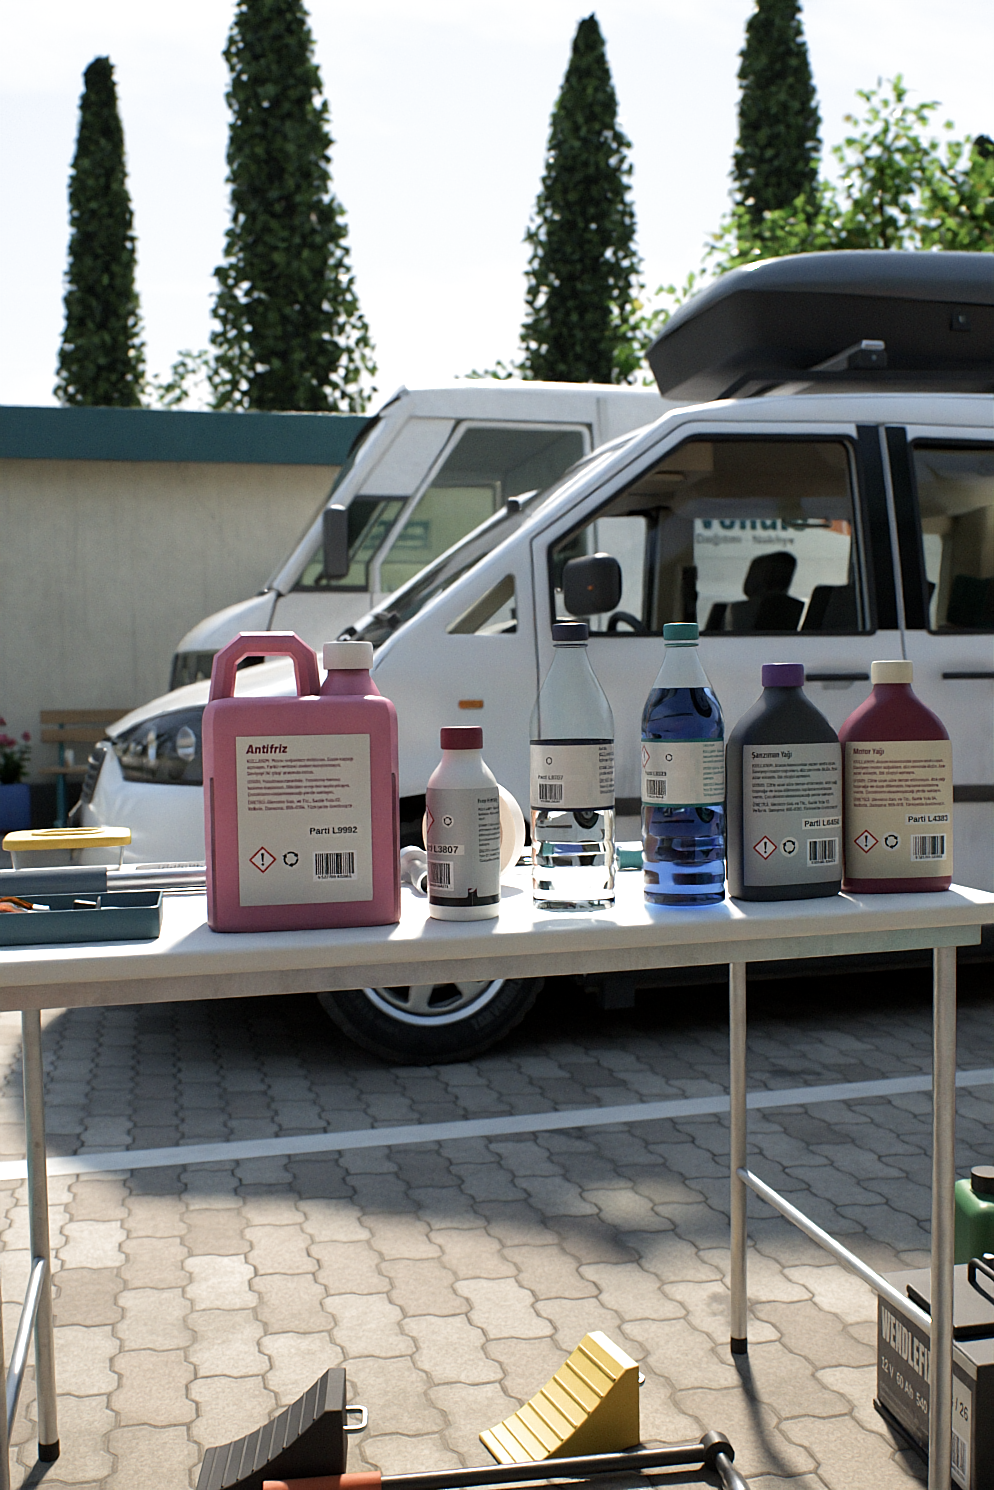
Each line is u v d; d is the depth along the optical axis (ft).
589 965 3.863
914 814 4.268
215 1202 7.758
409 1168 8.284
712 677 10.832
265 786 3.747
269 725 3.746
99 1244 7.166
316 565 30.125
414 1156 8.500
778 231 64.340
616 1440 5.118
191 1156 8.537
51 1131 9.070
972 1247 5.815
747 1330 6.089
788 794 4.160
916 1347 5.064
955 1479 4.775
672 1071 10.312
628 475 10.873
